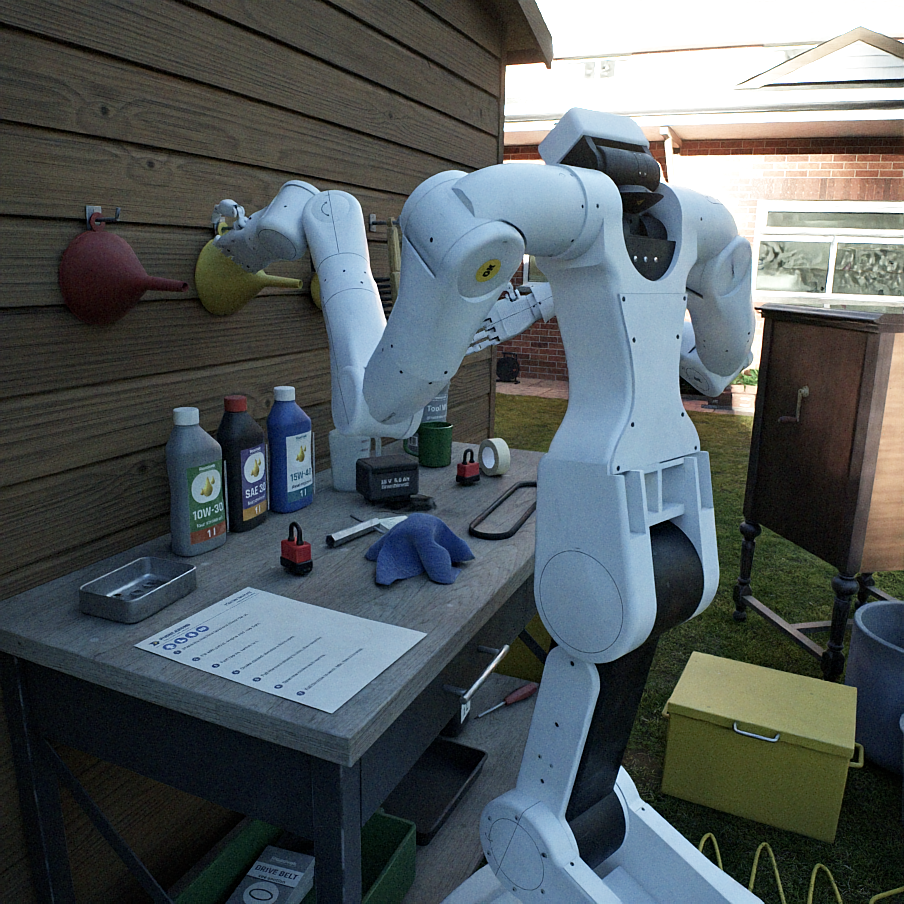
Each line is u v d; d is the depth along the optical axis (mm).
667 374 933
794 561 3616
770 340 2699
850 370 2304
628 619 878
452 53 2149
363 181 1803
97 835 1270
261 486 1387
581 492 902
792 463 2601
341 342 982
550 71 13456
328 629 1002
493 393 2739
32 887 1154
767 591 3253
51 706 1035
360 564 1227
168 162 1254
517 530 1401
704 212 967
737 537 3936
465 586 1151
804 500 2540
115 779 1296
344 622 1023
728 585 3308
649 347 903
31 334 1061
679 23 12394
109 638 961
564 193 789
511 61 2642
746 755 1845
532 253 821
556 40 13020
